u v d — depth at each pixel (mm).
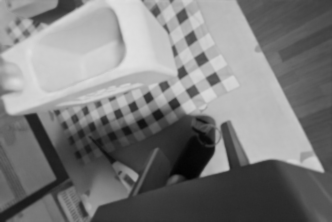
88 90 139
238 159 76
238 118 199
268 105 187
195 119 141
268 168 51
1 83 127
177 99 218
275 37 912
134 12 114
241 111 197
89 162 284
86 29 136
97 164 279
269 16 906
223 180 57
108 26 140
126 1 112
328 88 875
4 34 299
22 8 210
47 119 299
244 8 936
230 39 189
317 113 907
